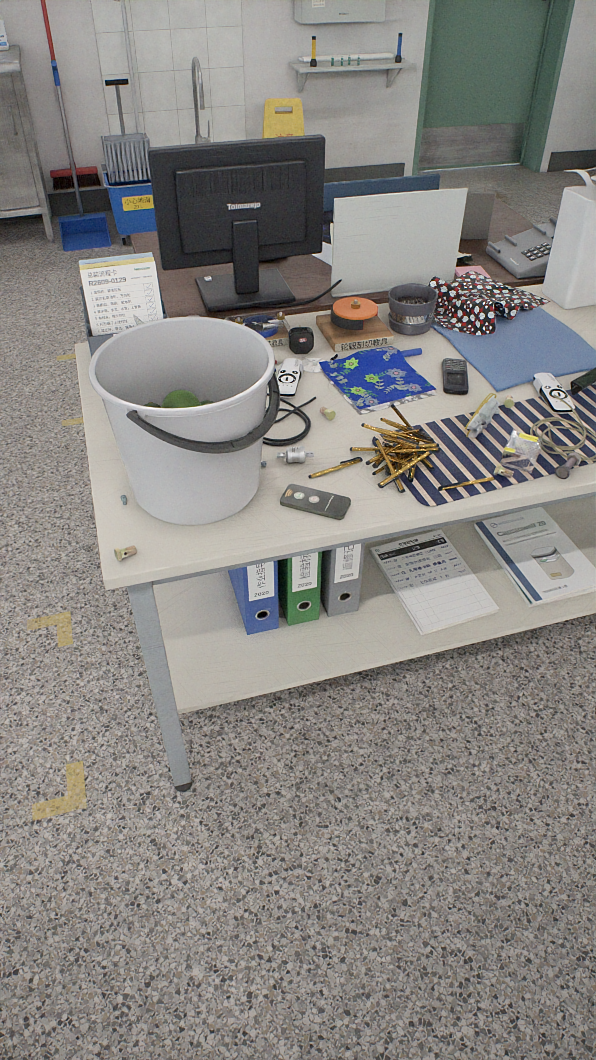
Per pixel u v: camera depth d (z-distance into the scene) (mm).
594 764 1683
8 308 3373
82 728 1746
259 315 1625
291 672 1604
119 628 1975
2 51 3499
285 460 1293
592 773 1666
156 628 1231
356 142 4470
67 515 2311
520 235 1993
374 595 1773
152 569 1095
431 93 4577
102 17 3664
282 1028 1292
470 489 1234
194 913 1438
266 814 1592
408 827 1572
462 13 4304
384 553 1863
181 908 1445
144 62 3856
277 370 1519
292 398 1441
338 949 1391
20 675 1858
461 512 1207
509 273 1914
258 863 1513
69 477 2452
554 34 4435
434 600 1746
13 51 3494
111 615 2008
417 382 1484
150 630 1230
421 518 1188
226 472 1099
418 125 4503
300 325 1564
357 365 1524
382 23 4054
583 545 1906
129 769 1669
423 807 1606
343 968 1366
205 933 1411
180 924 1422
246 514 1187
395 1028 1292
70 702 1800
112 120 4003
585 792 1632
